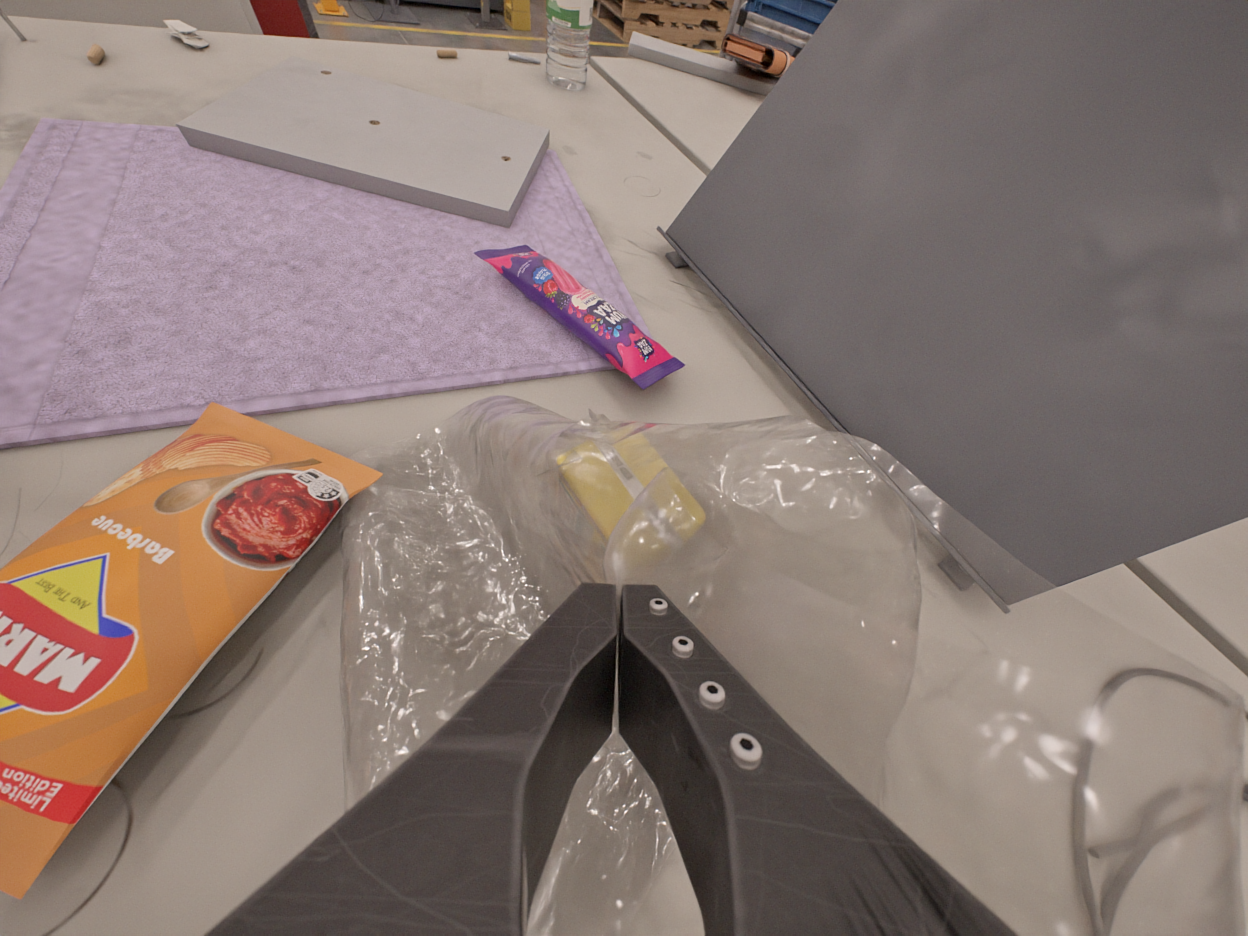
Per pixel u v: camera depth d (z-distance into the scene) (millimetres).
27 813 139
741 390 345
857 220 313
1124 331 233
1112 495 237
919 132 288
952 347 280
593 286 372
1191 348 219
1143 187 228
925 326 288
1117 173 234
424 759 50
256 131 367
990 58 265
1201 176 216
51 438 222
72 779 143
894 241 299
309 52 504
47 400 231
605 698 78
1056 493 251
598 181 477
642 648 73
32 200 302
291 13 1391
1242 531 369
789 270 344
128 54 428
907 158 293
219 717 180
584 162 494
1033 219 254
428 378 287
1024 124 256
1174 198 222
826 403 329
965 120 273
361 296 314
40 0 745
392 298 319
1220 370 214
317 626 204
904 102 293
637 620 82
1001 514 266
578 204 436
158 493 177
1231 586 332
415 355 295
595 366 322
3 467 214
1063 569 250
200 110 367
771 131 351
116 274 283
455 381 290
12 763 139
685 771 60
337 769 178
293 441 220
